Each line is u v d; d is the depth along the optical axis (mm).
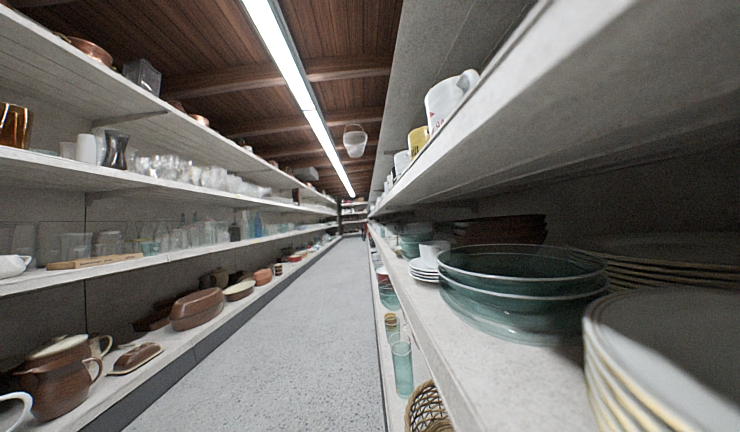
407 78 479
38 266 716
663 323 100
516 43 84
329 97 1862
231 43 1140
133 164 1187
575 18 55
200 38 1062
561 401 124
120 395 570
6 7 443
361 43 1316
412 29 345
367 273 2411
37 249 718
